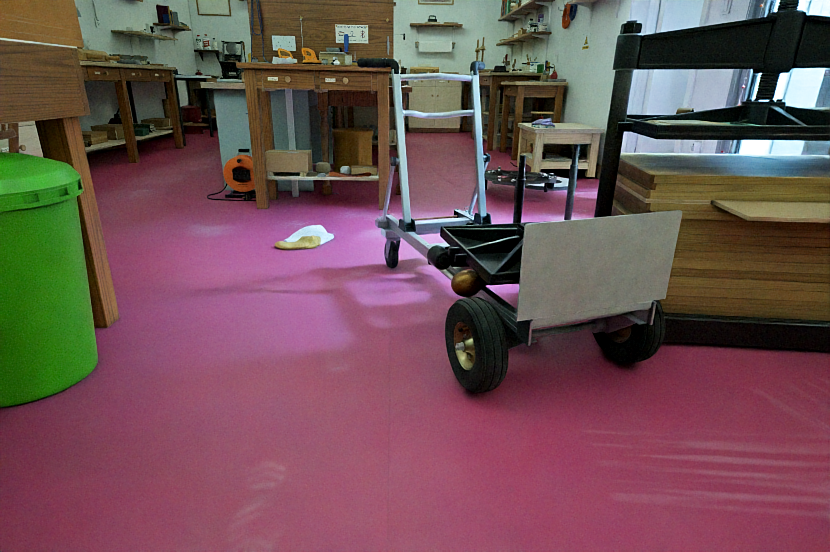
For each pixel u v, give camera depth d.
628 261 1.317
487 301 1.410
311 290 2.121
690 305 1.697
